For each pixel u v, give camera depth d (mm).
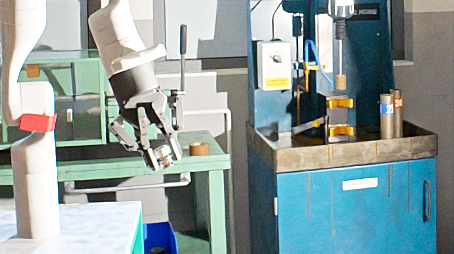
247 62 3096
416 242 2655
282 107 2995
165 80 2876
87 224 1532
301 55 3020
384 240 2608
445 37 3324
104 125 2315
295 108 3015
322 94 2840
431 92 3304
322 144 2767
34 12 1374
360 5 3108
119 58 1091
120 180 2817
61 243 1408
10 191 2663
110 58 1130
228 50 3092
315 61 2899
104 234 1472
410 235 2645
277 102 2987
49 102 1444
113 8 1143
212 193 2399
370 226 2587
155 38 2955
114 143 2403
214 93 2949
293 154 2473
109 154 2397
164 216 2882
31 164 1423
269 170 2556
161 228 2602
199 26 3045
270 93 2975
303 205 2494
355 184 2561
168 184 2276
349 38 3095
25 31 1372
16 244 1389
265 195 2637
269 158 2526
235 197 2987
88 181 2771
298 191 2487
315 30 2935
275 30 2978
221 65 3056
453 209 3360
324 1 2817
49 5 2823
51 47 2829
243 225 3002
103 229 1503
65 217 1574
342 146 2537
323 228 2522
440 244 3340
